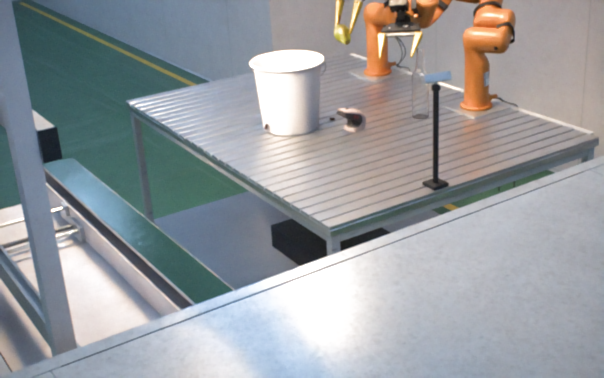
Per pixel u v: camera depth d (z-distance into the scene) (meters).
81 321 2.187
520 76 4.893
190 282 2.103
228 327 0.851
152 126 3.616
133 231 2.380
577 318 0.831
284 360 0.795
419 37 3.123
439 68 5.457
